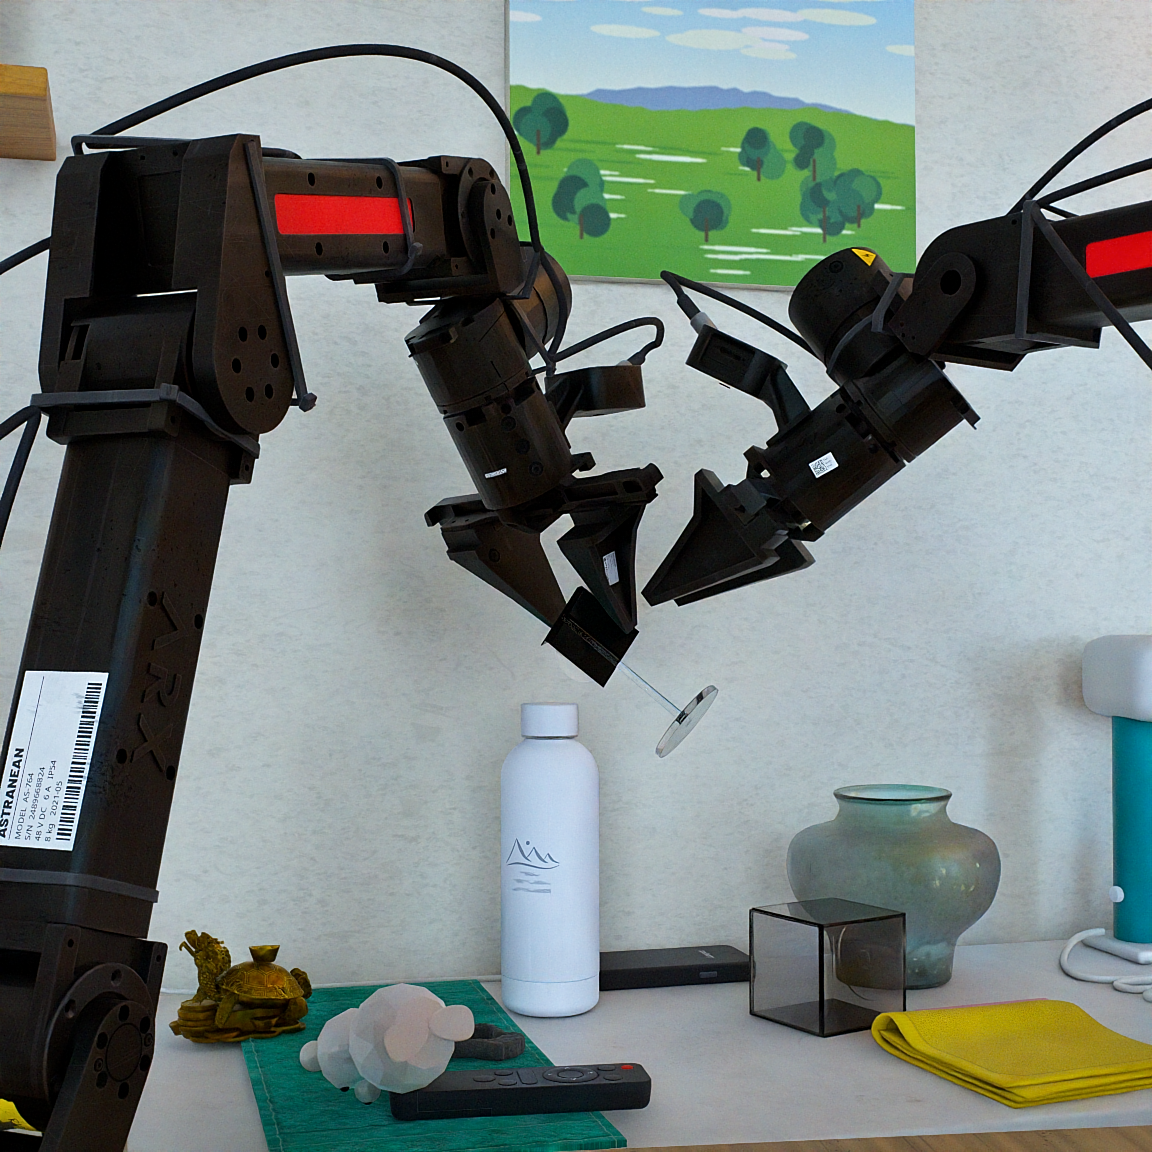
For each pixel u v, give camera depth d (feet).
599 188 4.476
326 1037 3.124
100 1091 1.885
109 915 1.969
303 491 4.315
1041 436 4.886
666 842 4.557
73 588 2.061
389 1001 2.999
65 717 2.002
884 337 2.952
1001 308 2.739
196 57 4.265
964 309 2.776
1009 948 4.633
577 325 4.519
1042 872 4.859
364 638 4.349
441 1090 3.030
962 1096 3.238
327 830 4.314
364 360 4.364
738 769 4.616
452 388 2.953
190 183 2.134
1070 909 4.881
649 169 4.515
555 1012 3.830
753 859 4.623
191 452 2.124
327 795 4.316
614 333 3.094
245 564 4.272
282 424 4.304
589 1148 2.919
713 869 4.591
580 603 3.192
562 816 3.838
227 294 2.108
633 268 4.496
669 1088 3.296
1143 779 4.511
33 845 1.962
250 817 4.263
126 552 2.046
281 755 4.287
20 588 4.127
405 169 2.661
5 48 4.142
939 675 4.784
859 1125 3.059
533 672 4.467
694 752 4.583
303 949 4.292
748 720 4.627
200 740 4.234
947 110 4.826
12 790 1.999
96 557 2.062
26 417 2.117
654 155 4.519
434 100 4.427
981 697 4.818
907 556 4.764
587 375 3.152
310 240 2.387
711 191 4.560
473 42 4.458
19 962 1.959
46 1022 1.858
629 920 4.525
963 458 4.817
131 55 4.222
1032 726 4.859
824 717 4.687
